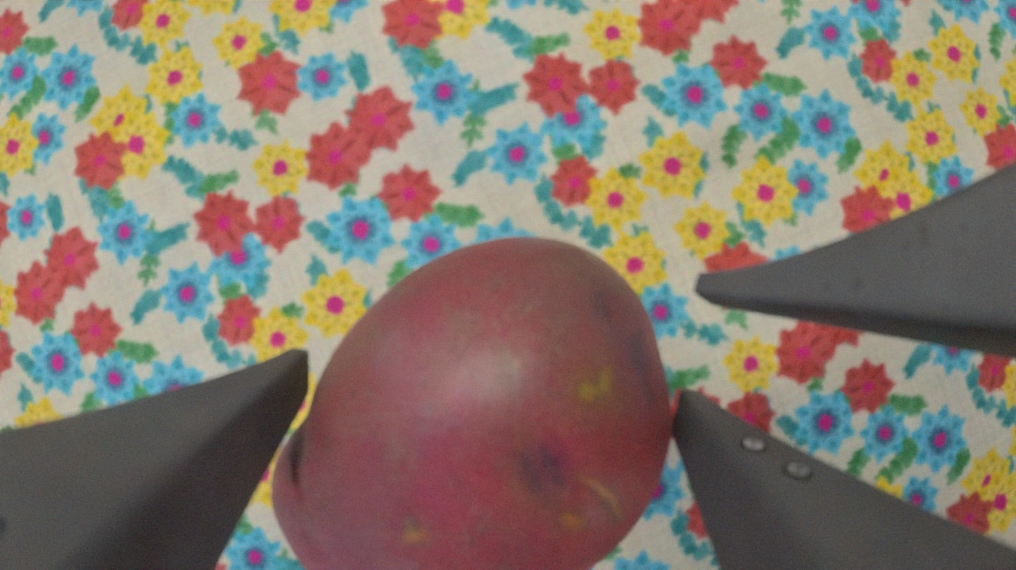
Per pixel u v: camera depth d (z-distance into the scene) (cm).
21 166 16.0
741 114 16.1
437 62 16.1
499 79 16.1
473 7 16.1
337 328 16.0
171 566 6.5
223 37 16.1
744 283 9.2
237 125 16.1
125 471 6.2
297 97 16.1
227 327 16.0
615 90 16.1
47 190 16.0
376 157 16.1
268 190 16.0
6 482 5.5
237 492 8.5
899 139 16.1
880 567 5.9
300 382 11.3
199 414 8.0
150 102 16.1
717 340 16.0
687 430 11.1
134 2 16.1
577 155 16.1
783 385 16.0
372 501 9.4
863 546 6.3
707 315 16.0
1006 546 6.3
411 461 9.1
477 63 16.1
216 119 16.1
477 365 9.1
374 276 16.0
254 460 9.1
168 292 16.0
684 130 16.1
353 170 16.0
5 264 16.0
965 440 16.0
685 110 16.1
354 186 16.0
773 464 8.5
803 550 6.7
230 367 15.9
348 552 9.8
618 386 9.8
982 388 16.0
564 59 16.1
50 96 16.1
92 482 5.9
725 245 16.1
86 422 7.2
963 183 16.1
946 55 16.2
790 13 16.2
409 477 9.1
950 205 7.2
